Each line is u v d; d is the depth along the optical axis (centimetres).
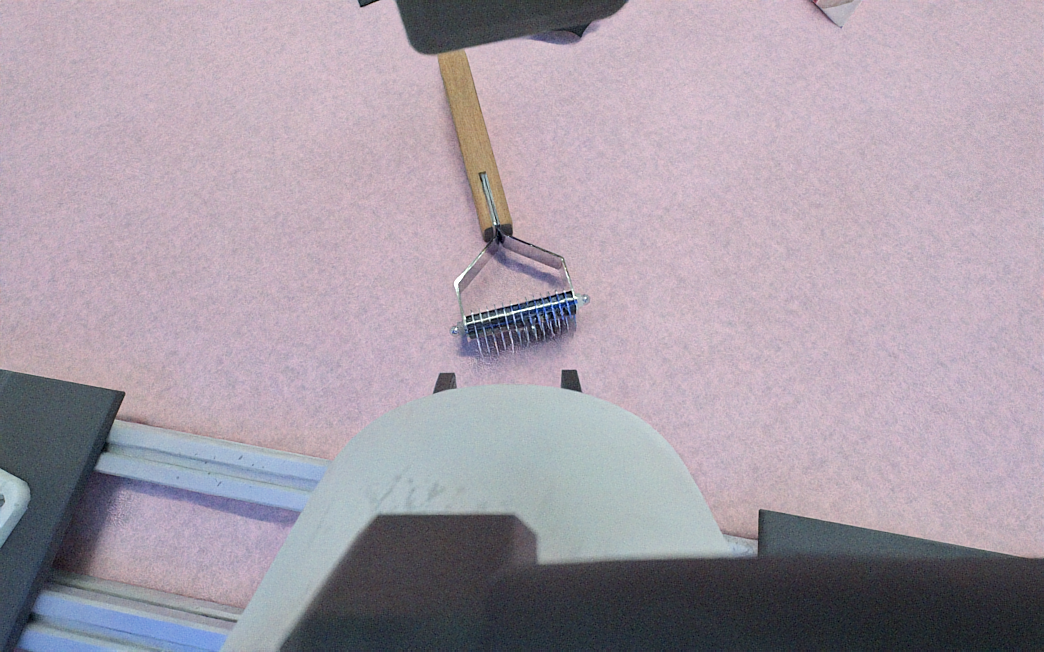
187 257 21.6
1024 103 23.6
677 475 6.4
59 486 16.0
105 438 16.9
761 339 19.9
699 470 18.3
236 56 25.4
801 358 19.7
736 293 20.6
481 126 21.1
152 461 16.9
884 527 17.6
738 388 19.3
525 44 25.4
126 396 19.6
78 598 15.5
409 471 5.6
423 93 24.4
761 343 19.9
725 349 19.8
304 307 20.7
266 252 21.6
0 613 14.8
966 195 22.0
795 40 25.1
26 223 22.3
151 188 22.8
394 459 6.0
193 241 21.9
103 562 17.6
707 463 18.4
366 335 20.3
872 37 25.1
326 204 22.4
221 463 16.8
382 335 20.3
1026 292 20.4
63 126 24.1
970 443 18.5
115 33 26.1
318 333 20.3
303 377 19.7
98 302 21.0
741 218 21.8
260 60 25.3
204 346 20.2
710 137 23.2
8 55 25.7
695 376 19.5
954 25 25.3
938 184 22.2
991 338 19.8
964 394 19.1
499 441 5.9
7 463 16.3
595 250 21.4
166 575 17.4
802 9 25.8
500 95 24.3
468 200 22.3
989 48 24.7
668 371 19.6
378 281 21.1
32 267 21.6
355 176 22.9
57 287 21.2
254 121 24.0
